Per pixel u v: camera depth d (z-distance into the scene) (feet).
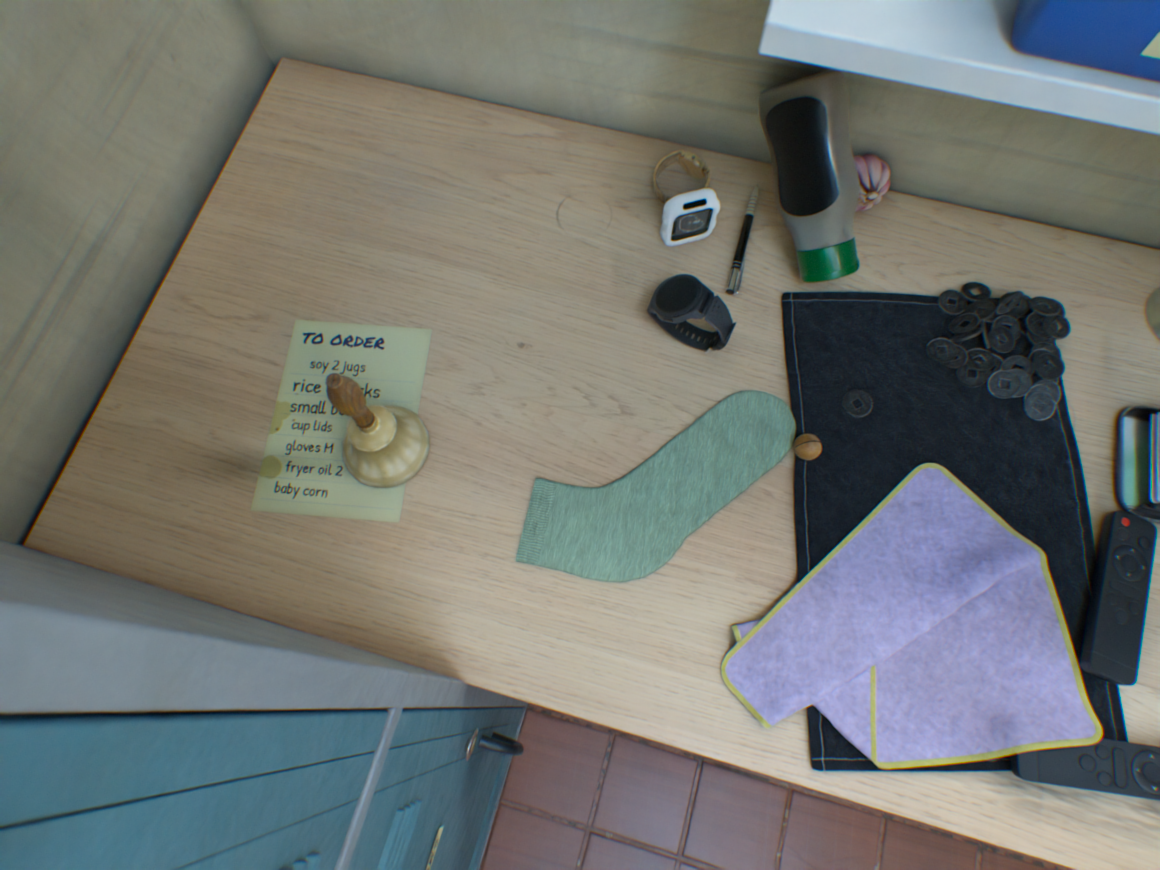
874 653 2.107
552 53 2.547
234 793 0.904
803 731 2.095
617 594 2.227
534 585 2.240
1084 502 2.276
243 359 2.500
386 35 2.683
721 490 2.315
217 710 0.850
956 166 2.510
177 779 0.768
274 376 2.478
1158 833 1.998
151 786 0.724
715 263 2.589
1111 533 2.190
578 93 2.682
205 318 2.553
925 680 2.111
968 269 2.564
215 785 0.854
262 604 2.235
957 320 2.464
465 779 2.700
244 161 2.764
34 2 1.975
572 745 4.348
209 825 0.862
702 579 2.237
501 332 2.516
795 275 2.568
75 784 0.614
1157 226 2.507
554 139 2.772
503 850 4.177
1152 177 2.335
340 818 1.349
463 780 2.660
